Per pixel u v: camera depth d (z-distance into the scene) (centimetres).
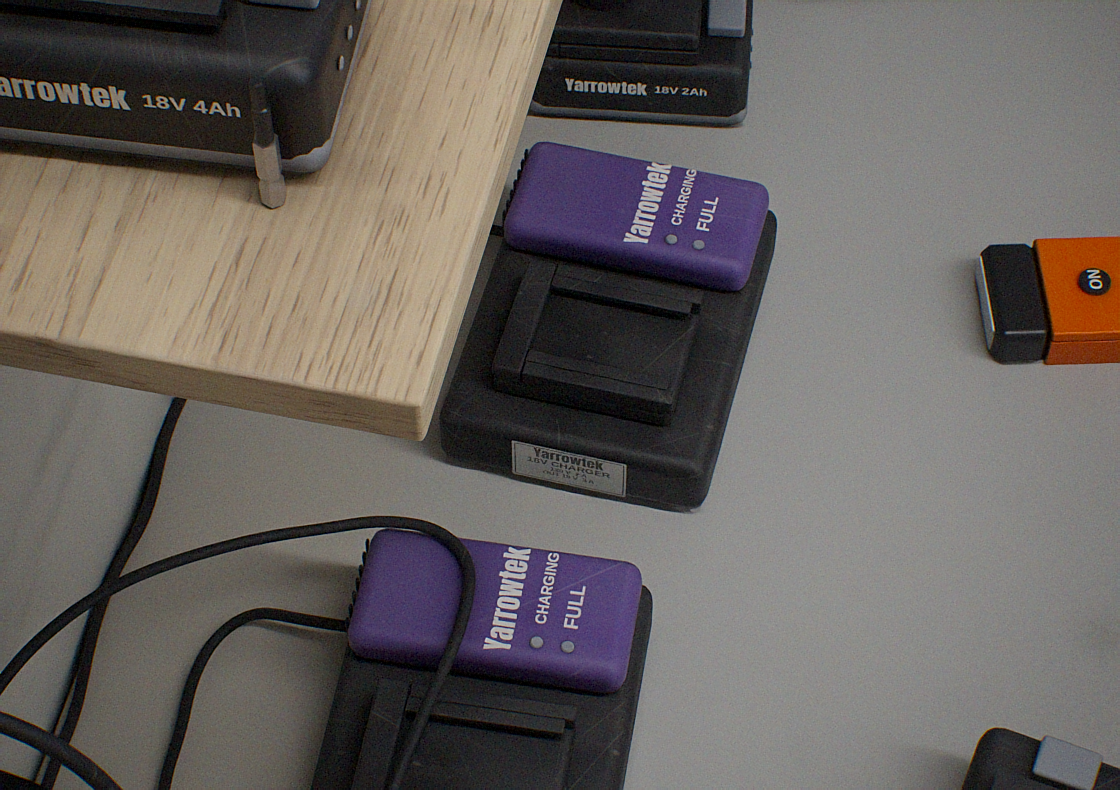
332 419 67.7
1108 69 135.5
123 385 68.6
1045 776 104.8
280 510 119.0
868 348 124.5
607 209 121.8
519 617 108.4
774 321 125.5
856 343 124.7
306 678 113.7
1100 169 131.4
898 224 129.2
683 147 132.3
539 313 118.2
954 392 123.0
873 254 128.0
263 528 118.4
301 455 120.8
